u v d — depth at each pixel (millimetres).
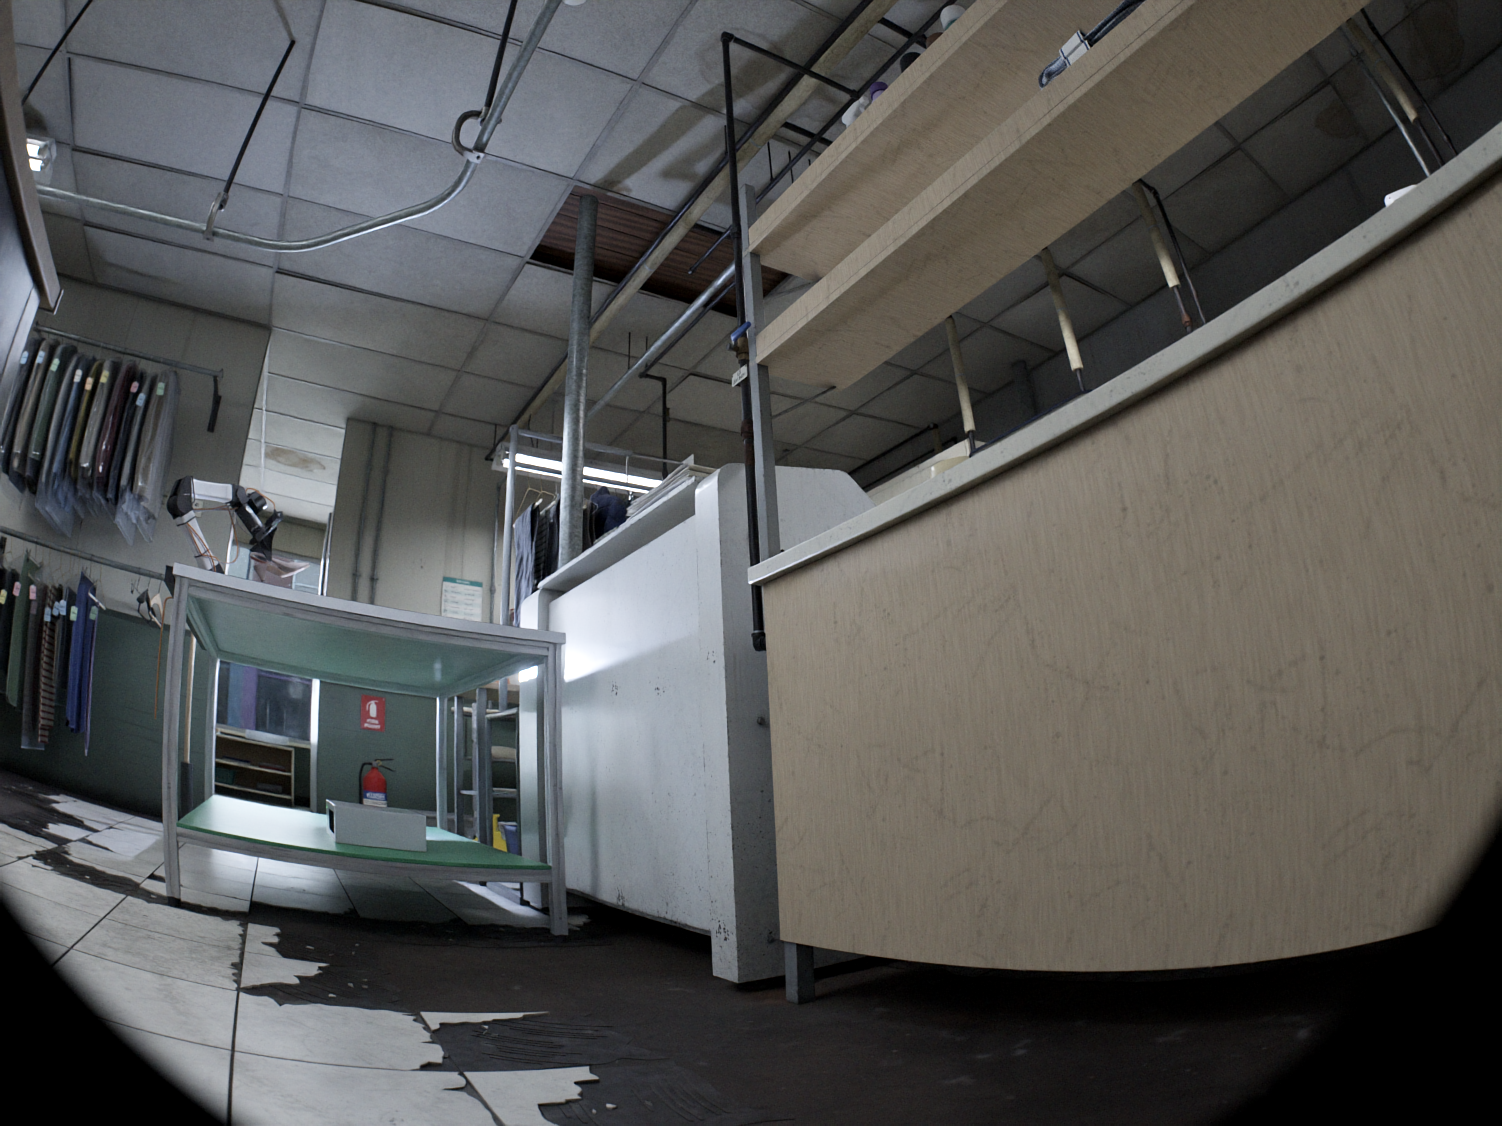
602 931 1973
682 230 3461
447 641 2015
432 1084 676
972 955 900
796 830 1315
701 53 2761
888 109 1551
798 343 1730
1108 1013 810
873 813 1166
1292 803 604
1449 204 567
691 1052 925
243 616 2055
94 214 3072
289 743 6160
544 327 4312
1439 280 580
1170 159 3220
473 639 2066
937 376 5005
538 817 2336
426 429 5397
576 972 1434
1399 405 614
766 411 1754
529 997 1191
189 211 3176
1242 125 2984
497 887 2565
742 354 1884
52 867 1109
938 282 1546
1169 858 713
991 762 1000
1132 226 3688
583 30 2624
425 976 1246
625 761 1968
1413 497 580
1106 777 834
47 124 2483
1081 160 1234
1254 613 727
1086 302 4246
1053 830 873
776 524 1640
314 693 4910
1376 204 2953
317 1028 783
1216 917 623
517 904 2353
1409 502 583
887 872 1098
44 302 633
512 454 3350
